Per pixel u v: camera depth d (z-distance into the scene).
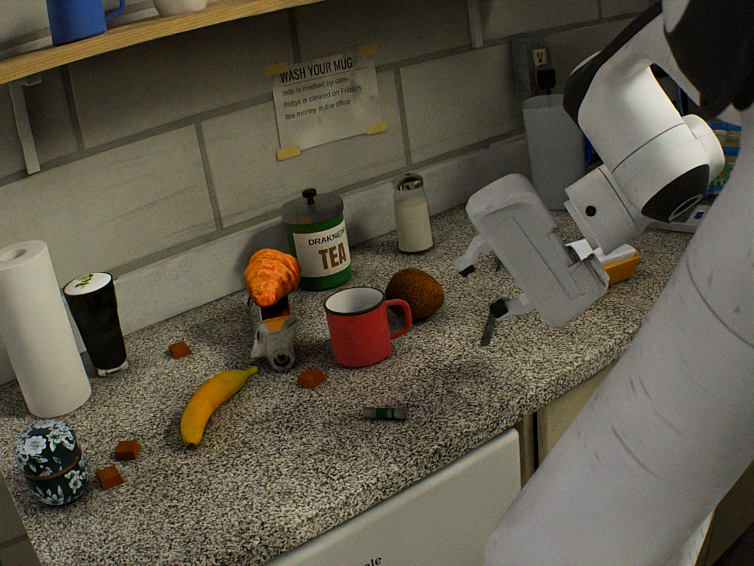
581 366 1.004
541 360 1.019
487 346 1.073
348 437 0.922
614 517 0.426
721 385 0.381
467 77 1.558
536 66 1.591
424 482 0.911
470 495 0.956
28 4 1.038
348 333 1.045
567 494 0.445
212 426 0.977
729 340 0.369
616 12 1.774
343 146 1.431
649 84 0.749
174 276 1.276
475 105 1.587
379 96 1.449
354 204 1.450
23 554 1.231
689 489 0.416
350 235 1.461
